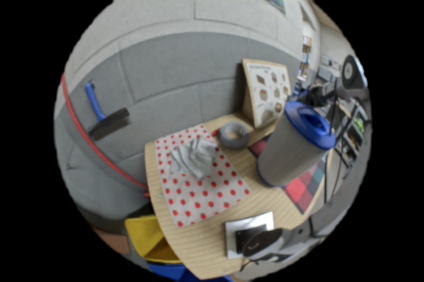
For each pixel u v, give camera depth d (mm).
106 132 248
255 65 375
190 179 283
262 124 449
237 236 131
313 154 103
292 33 335
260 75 396
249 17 226
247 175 288
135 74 221
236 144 350
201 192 251
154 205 203
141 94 271
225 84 417
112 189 309
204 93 398
